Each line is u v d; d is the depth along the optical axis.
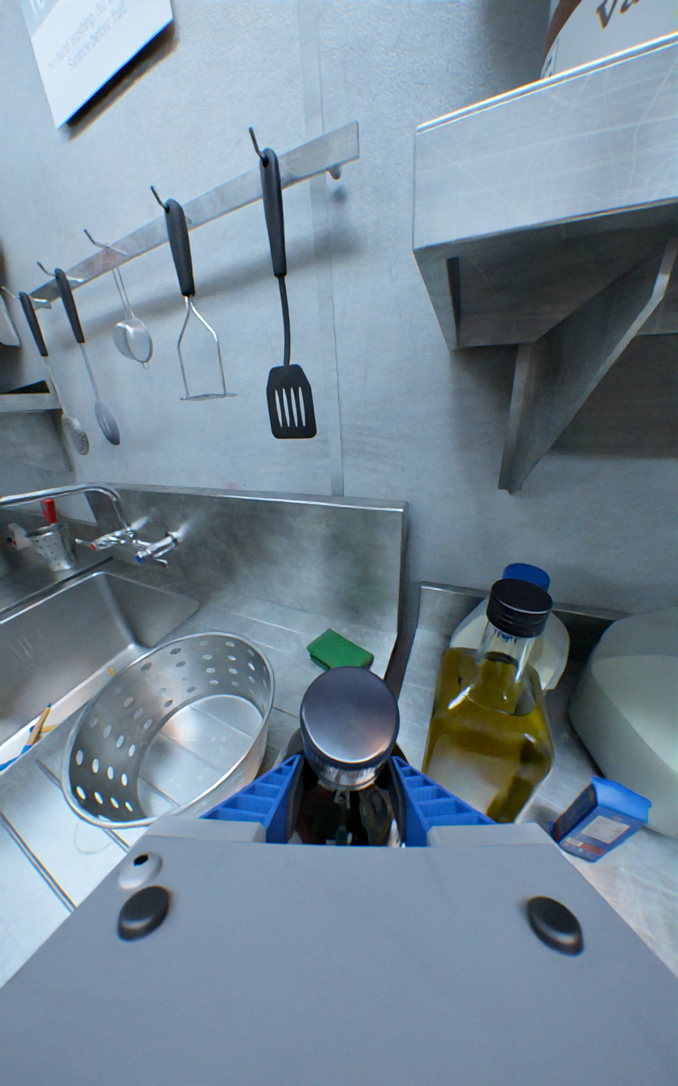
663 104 0.069
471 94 0.253
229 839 0.056
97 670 0.823
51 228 0.510
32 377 0.742
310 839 0.110
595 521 0.376
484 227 0.096
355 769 0.078
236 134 0.339
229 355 0.485
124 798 0.288
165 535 0.685
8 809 0.298
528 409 0.309
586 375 0.163
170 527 0.673
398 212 0.317
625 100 0.072
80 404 0.705
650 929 0.202
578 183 0.083
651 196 0.078
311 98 0.296
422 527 0.485
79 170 0.438
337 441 0.476
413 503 0.473
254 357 0.469
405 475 0.458
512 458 0.376
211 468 0.615
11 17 0.370
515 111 0.081
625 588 0.395
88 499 0.782
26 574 0.816
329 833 0.106
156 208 0.420
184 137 0.361
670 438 0.308
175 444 0.628
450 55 0.246
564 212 0.087
